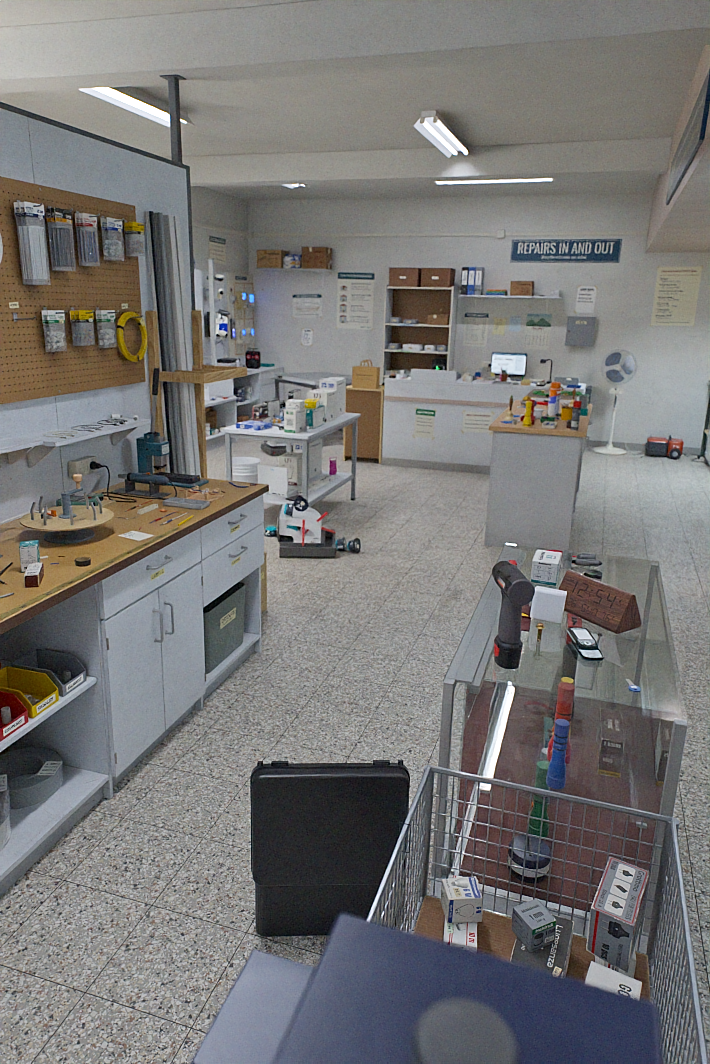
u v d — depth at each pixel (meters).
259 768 1.941
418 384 7.859
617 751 2.070
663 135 5.764
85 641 2.519
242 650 3.596
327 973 0.395
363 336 10.055
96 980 1.982
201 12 3.467
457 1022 0.332
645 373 9.111
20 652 2.622
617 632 1.802
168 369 3.720
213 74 3.628
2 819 2.266
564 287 9.135
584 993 0.389
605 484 7.564
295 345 10.383
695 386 8.982
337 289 9.995
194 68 3.545
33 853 2.361
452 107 5.034
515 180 7.783
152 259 3.529
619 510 6.613
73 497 3.053
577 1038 0.365
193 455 3.957
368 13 3.254
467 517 6.284
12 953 2.058
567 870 1.745
